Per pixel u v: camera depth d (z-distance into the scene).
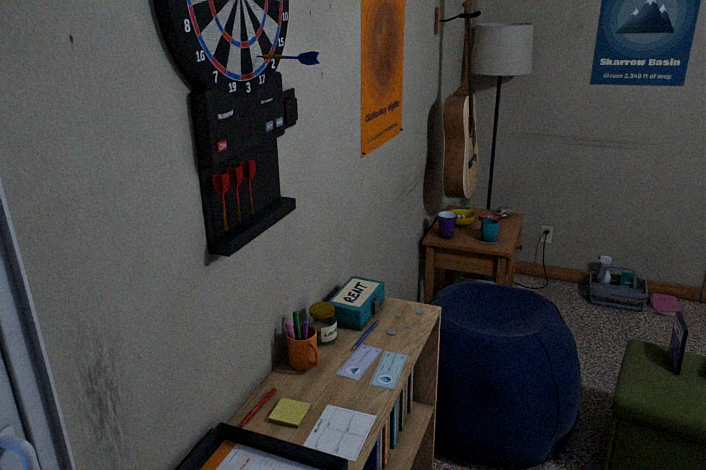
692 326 3.173
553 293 3.528
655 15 2.982
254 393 1.447
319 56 1.543
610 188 3.373
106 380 0.967
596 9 3.069
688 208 3.258
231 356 1.330
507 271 2.756
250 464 1.222
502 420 2.123
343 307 1.694
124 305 0.981
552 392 2.136
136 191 0.970
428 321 1.746
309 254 1.656
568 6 3.112
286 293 1.552
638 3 2.990
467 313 2.435
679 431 1.935
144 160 0.978
